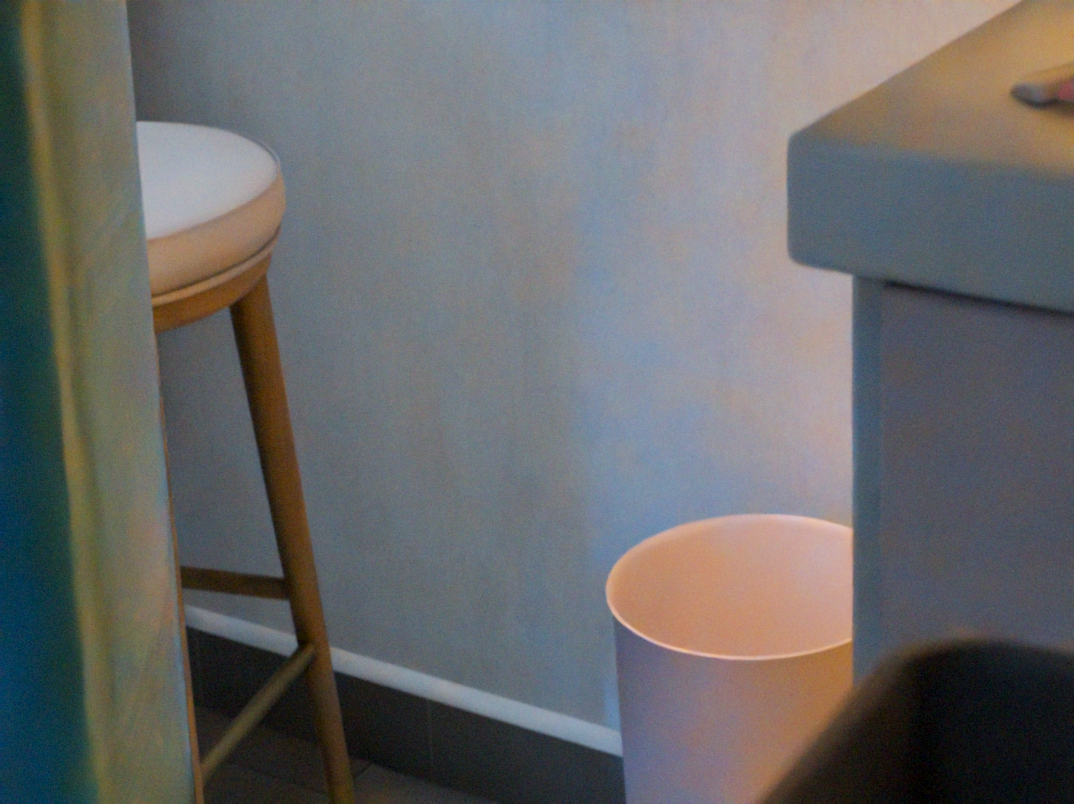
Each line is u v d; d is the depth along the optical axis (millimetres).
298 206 2249
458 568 2259
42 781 1093
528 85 2065
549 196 2084
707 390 2047
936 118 536
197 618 2469
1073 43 587
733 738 1808
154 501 1147
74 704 1088
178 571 1920
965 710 309
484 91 2093
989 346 521
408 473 2262
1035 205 502
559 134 2061
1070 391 513
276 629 2418
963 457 533
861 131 530
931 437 536
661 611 1983
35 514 1056
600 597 2173
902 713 302
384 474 2280
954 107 543
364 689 2357
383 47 2142
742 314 2006
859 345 563
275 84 2225
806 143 530
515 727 2260
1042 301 507
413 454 2252
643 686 1842
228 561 2431
